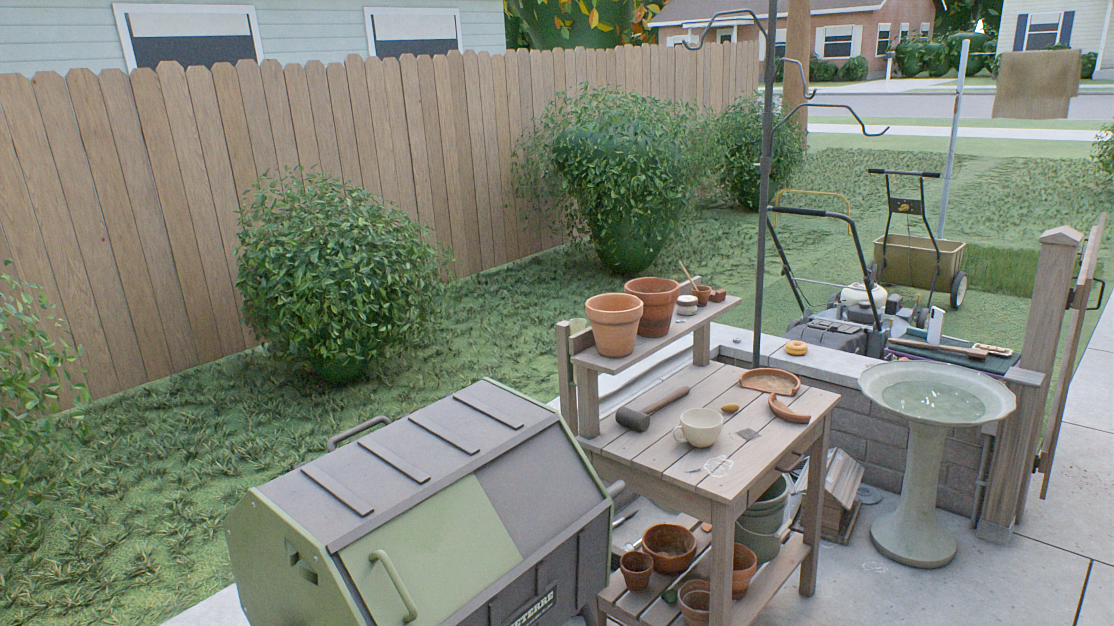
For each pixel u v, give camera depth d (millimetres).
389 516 1189
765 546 2176
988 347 2952
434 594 1176
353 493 1230
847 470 2662
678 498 1784
